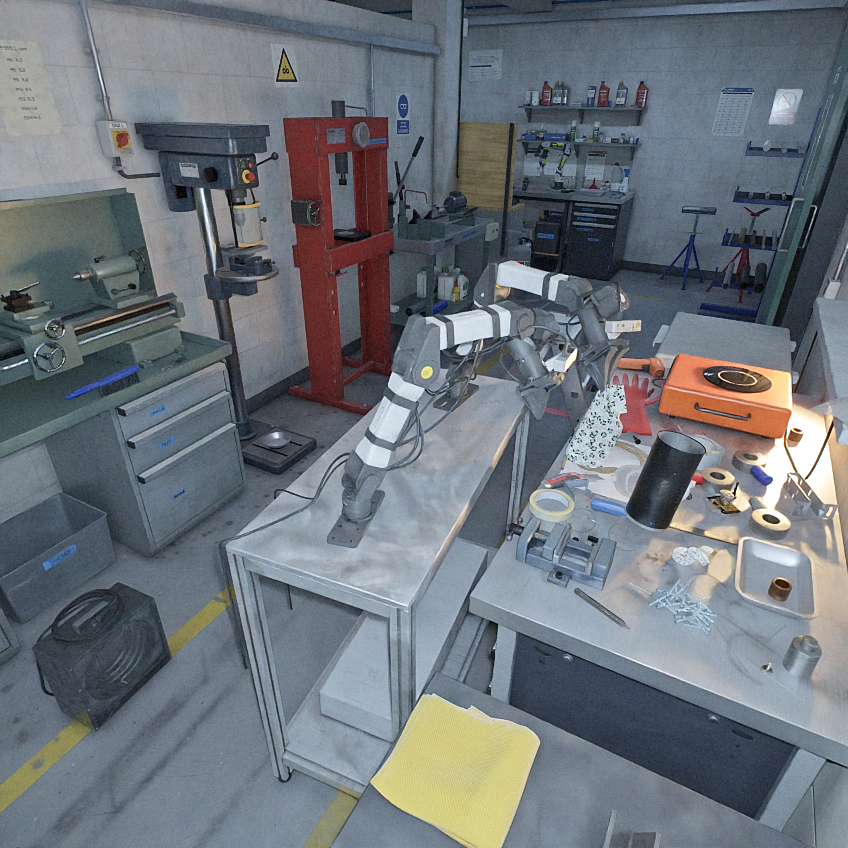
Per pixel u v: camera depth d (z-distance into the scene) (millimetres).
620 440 1631
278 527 1253
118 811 1559
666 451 1180
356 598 1114
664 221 6384
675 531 1286
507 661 1204
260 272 2583
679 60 5699
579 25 5966
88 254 2378
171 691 1877
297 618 2148
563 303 1414
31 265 2195
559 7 5981
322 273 3199
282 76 3121
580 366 2919
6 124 2051
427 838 743
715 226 6172
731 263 5397
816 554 1225
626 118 6128
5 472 2344
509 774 788
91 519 2372
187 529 2571
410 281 4934
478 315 1184
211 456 2550
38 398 2049
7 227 2092
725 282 4813
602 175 6477
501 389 1873
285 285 3553
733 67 5525
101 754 1694
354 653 1717
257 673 1397
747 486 1442
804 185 3616
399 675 1185
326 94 3459
